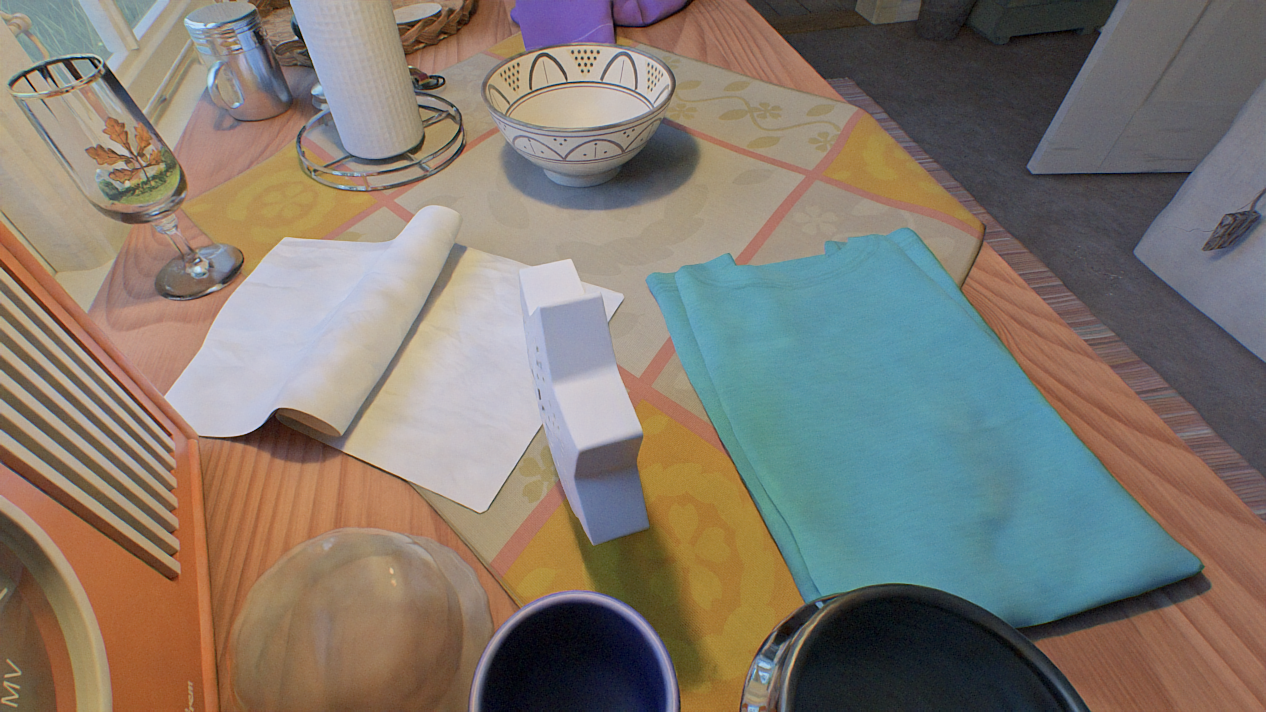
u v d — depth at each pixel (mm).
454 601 301
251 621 297
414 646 288
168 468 314
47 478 215
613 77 559
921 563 291
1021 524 306
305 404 340
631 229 496
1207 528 316
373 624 295
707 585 302
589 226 500
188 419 377
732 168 552
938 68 2350
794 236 484
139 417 301
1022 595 283
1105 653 278
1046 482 326
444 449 354
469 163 569
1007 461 335
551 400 257
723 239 484
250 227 510
